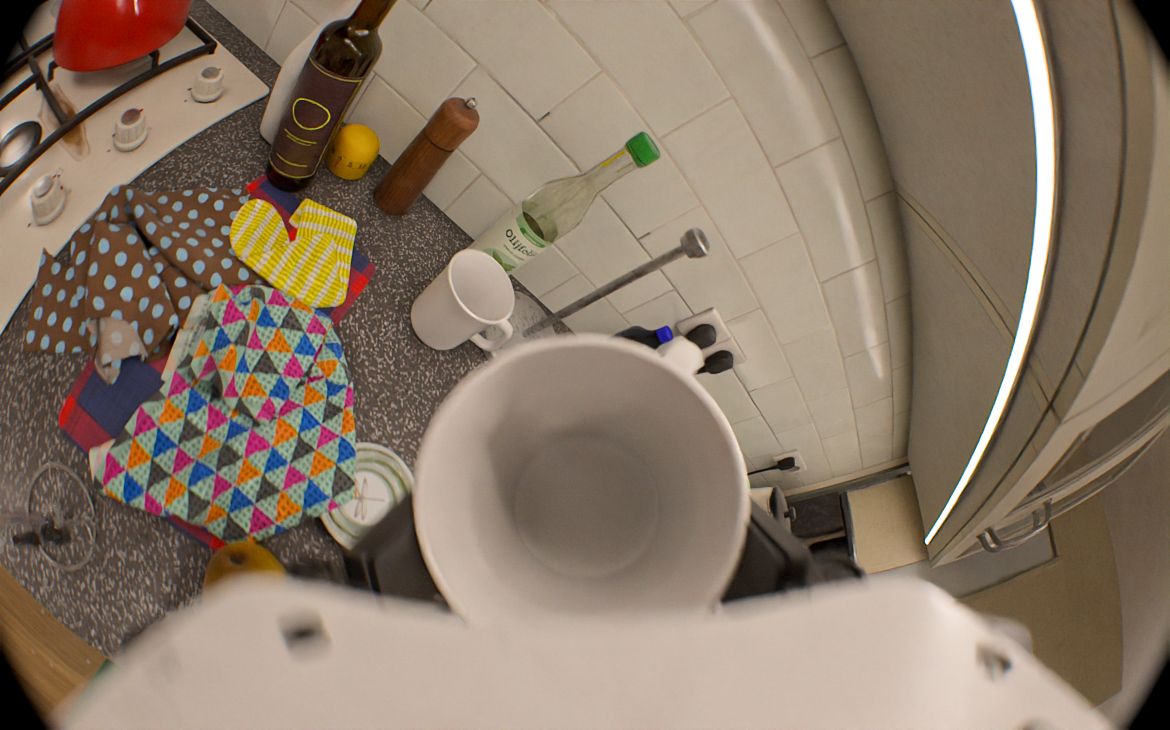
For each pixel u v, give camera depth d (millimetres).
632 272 405
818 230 414
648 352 97
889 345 536
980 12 54
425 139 324
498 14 272
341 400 279
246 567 143
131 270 129
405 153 341
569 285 556
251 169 255
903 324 493
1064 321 98
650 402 111
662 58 297
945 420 416
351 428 271
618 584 123
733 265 484
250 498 192
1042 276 108
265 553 165
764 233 436
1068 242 76
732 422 782
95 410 102
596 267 524
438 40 293
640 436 142
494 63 317
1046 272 104
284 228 279
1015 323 164
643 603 89
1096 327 66
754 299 522
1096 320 65
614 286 420
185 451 159
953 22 79
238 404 202
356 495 271
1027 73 51
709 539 88
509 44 300
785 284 491
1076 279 77
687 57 292
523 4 263
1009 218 132
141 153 138
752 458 903
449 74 327
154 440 139
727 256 475
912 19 113
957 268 250
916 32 120
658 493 159
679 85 317
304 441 241
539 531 160
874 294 466
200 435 174
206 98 190
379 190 374
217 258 205
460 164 419
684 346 121
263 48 259
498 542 120
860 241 408
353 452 261
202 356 180
